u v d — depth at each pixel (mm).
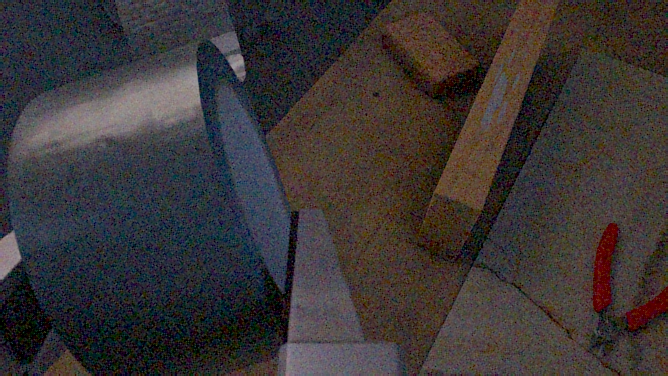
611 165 494
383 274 424
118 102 96
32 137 96
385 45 585
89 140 92
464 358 382
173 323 93
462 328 396
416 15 583
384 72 568
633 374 379
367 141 509
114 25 1994
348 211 459
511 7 643
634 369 381
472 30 615
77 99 100
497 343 389
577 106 540
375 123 523
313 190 472
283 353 70
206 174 87
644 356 387
